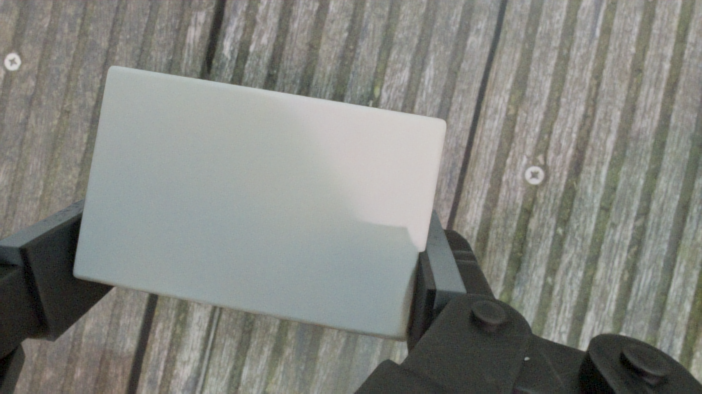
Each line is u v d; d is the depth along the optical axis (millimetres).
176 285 74
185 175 74
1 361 63
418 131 72
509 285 180
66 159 190
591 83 179
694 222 176
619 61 178
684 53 177
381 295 72
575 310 178
